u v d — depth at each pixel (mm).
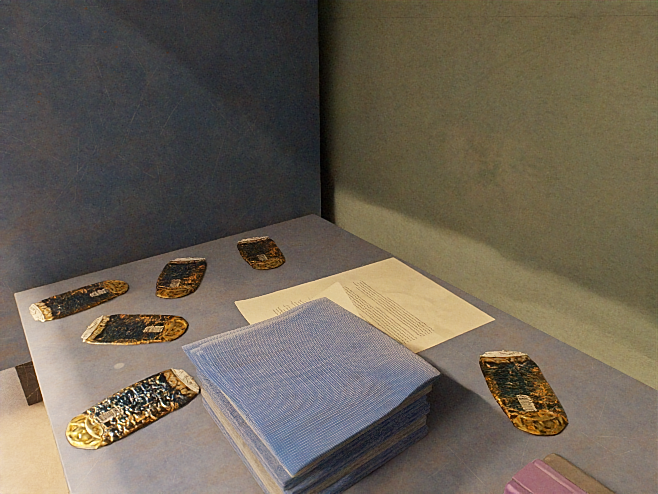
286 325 499
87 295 688
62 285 720
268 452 387
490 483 410
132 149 731
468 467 425
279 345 468
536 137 618
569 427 466
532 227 656
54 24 621
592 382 524
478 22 642
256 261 782
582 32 541
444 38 692
